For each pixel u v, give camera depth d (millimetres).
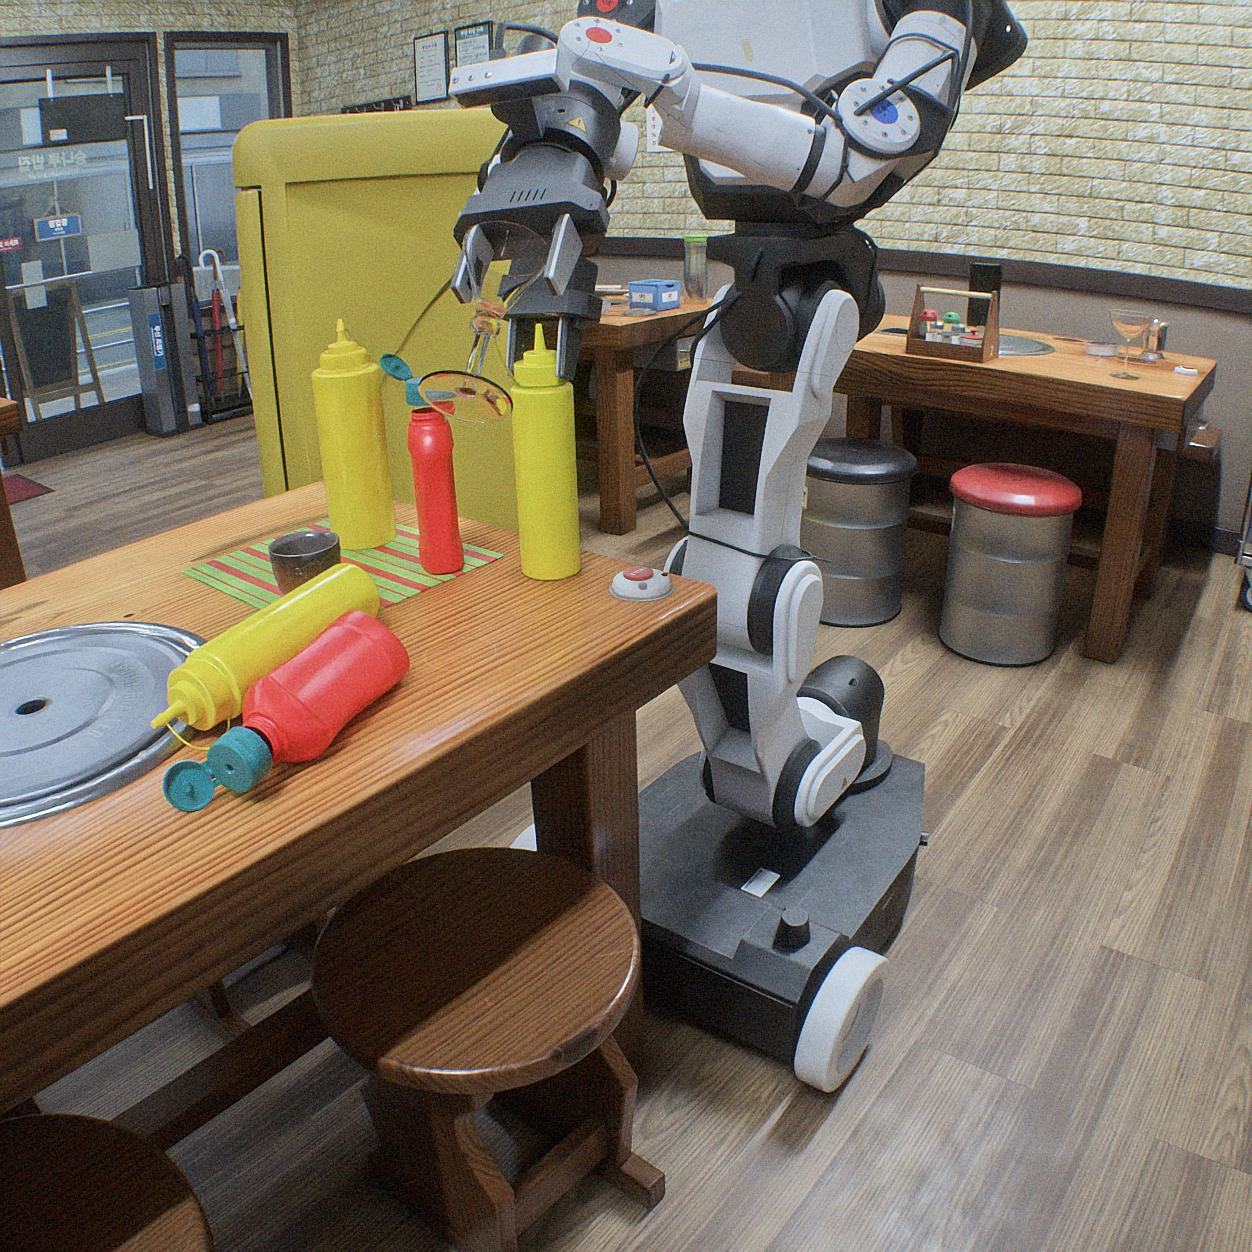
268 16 4850
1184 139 2679
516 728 812
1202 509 3065
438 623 951
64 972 513
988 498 2218
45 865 595
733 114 789
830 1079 1177
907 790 1609
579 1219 1064
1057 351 2476
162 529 3462
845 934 1298
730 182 1065
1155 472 2578
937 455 3637
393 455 2092
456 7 4278
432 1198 997
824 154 802
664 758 2029
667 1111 1219
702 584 1029
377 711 795
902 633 2548
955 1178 1091
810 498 2519
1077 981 1391
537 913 970
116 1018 549
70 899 565
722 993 1248
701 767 1476
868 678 1621
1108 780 1889
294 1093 1230
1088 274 3026
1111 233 2944
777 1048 1223
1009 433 3427
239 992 1403
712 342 1204
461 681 841
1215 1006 1306
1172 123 2686
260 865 625
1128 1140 1109
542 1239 1037
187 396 4909
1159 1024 1290
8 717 767
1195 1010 1305
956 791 1885
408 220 1885
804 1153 1147
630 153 955
